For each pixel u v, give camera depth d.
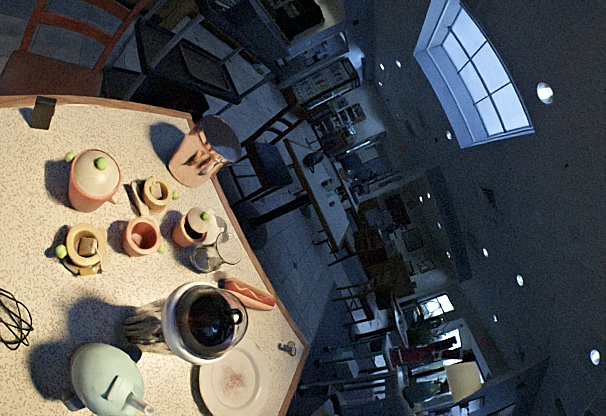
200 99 1.252
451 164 3.703
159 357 0.213
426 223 7.086
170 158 0.355
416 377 5.729
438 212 4.803
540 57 0.739
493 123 2.591
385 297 5.317
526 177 1.637
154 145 0.340
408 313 6.191
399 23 2.491
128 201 0.262
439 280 5.337
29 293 0.080
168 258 0.301
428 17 1.789
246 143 1.440
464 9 1.482
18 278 0.069
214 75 1.107
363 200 5.150
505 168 1.989
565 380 0.969
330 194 1.507
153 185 0.283
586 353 0.733
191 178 0.377
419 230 7.317
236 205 1.556
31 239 0.100
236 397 0.280
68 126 0.166
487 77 2.260
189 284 0.169
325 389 1.708
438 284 5.196
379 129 6.882
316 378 1.678
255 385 0.328
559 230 1.292
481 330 4.529
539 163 1.351
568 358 1.036
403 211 7.119
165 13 1.161
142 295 0.235
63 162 0.160
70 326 0.120
